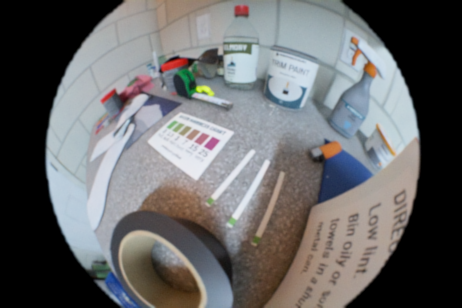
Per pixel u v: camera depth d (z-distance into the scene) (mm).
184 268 68
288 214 103
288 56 125
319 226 68
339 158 139
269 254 80
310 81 151
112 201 98
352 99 115
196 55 386
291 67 137
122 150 152
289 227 94
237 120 188
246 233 94
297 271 51
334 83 195
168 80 225
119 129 173
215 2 132
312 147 155
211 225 99
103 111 309
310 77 142
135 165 137
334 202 64
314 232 70
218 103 207
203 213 106
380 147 95
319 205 85
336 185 114
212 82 303
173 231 56
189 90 222
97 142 178
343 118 153
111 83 276
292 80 156
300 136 168
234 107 212
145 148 156
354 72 120
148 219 58
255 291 53
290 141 162
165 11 160
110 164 130
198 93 243
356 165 129
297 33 150
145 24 181
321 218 71
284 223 98
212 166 138
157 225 56
